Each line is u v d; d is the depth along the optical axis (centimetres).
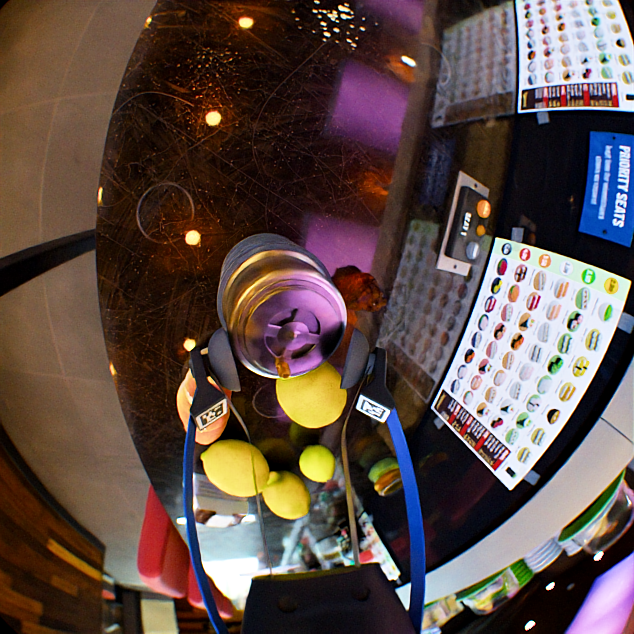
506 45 20.1
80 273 68.5
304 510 33.0
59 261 27.4
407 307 32.7
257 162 20.0
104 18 27.0
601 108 13.0
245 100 17.1
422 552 6.9
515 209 30.7
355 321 30.6
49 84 31.0
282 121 19.0
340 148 21.8
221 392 11.4
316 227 24.4
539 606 122.4
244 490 24.9
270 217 22.5
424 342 36.8
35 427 75.7
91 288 72.4
